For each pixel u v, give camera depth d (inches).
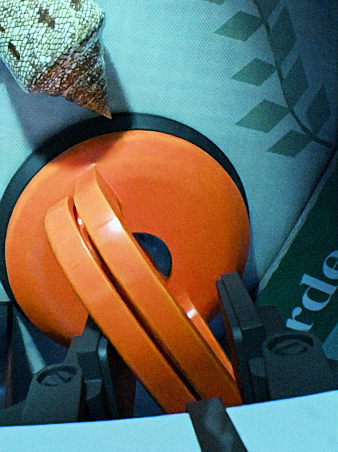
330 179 7.67
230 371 6.04
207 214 7.06
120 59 7.62
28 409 3.53
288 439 2.00
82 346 4.26
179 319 4.21
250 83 7.69
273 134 7.81
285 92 7.70
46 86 6.60
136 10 7.53
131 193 7.04
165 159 7.02
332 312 8.08
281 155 7.87
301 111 7.74
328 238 7.84
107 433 2.57
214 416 2.39
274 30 7.54
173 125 7.56
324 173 7.91
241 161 7.85
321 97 7.69
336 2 7.43
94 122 7.64
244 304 4.17
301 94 7.69
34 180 7.43
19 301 7.59
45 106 7.85
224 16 7.53
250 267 8.21
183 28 7.58
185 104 7.71
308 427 2.05
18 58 6.44
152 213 7.08
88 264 4.50
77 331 7.44
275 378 3.01
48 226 5.07
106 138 7.23
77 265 4.54
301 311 8.08
